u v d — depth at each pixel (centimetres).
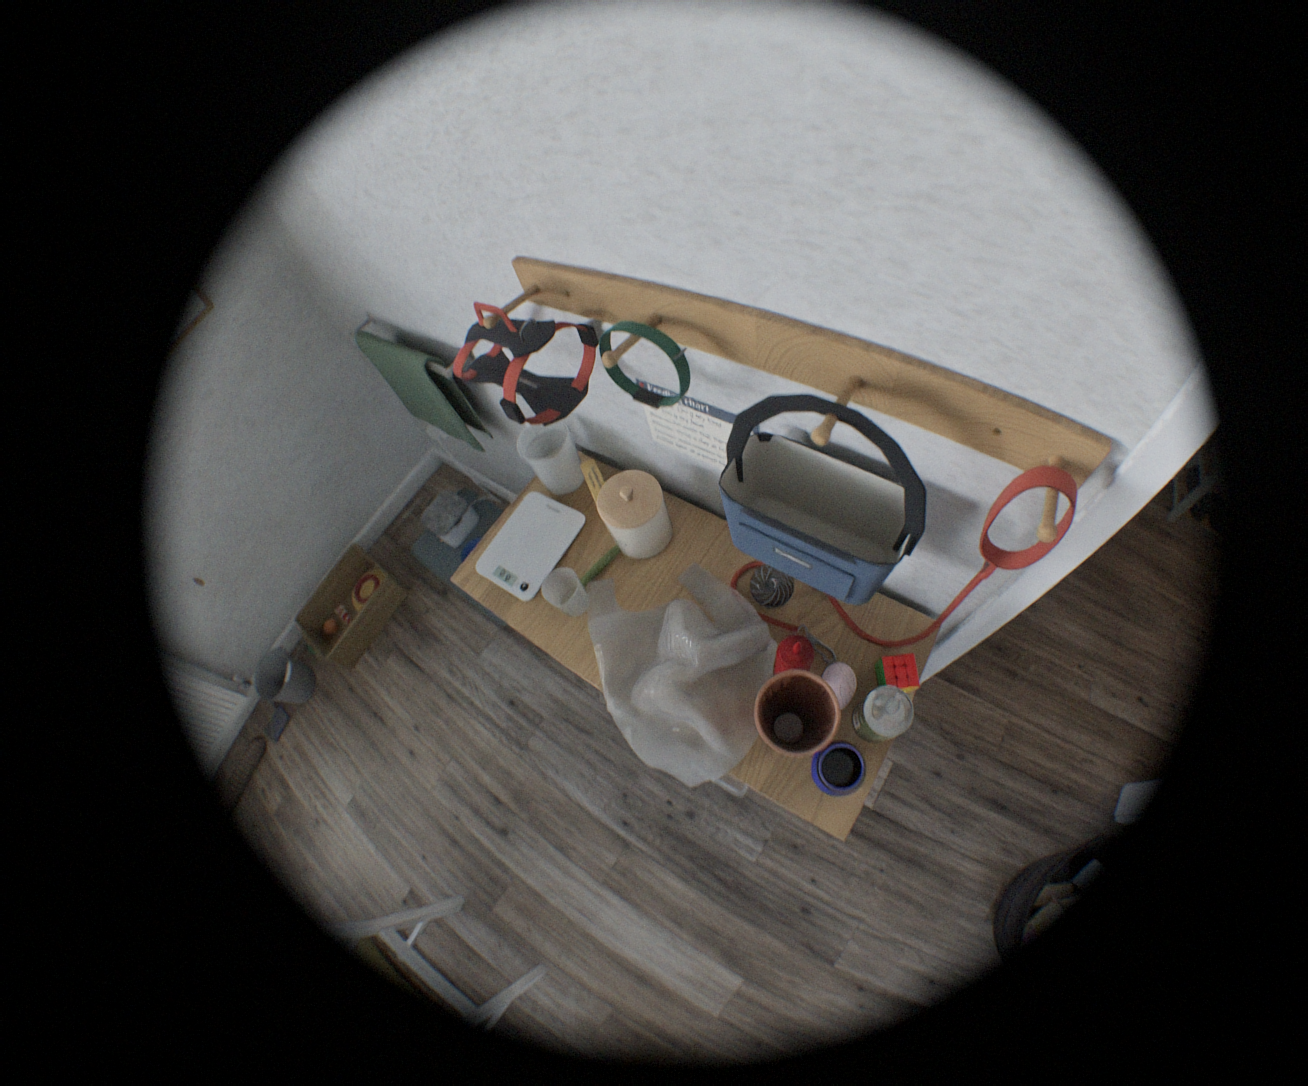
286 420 154.0
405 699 169.9
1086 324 32.1
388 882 134.9
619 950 120.1
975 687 144.8
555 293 67.9
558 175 50.7
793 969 111.4
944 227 33.7
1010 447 45.0
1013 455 45.5
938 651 91.8
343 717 168.7
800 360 53.1
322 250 106.1
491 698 166.5
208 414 125.7
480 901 130.7
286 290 133.6
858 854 126.1
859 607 85.1
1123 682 133.9
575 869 134.3
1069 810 118.5
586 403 95.5
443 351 115.9
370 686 174.3
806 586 88.6
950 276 36.9
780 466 69.6
